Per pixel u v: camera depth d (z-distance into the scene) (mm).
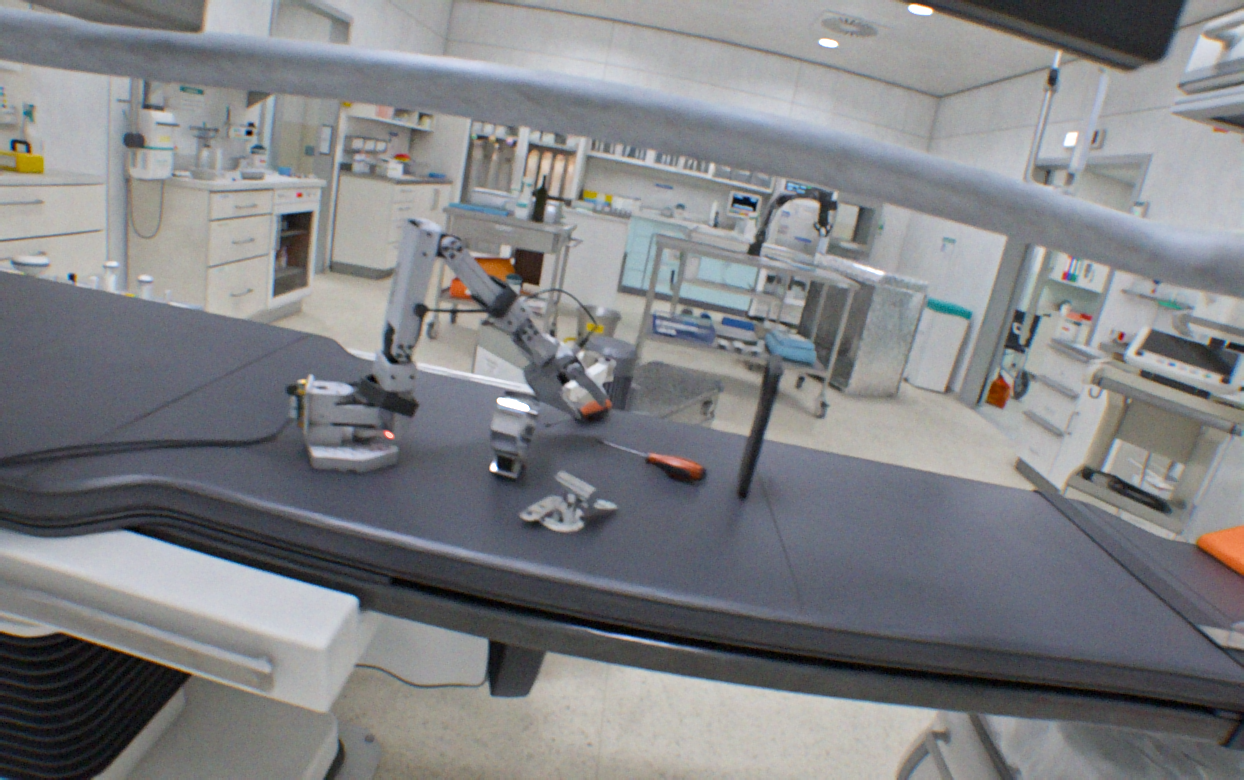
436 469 694
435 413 837
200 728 1074
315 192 3943
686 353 5114
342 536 560
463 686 1472
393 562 561
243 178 3262
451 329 4487
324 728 1153
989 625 588
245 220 3245
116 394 689
